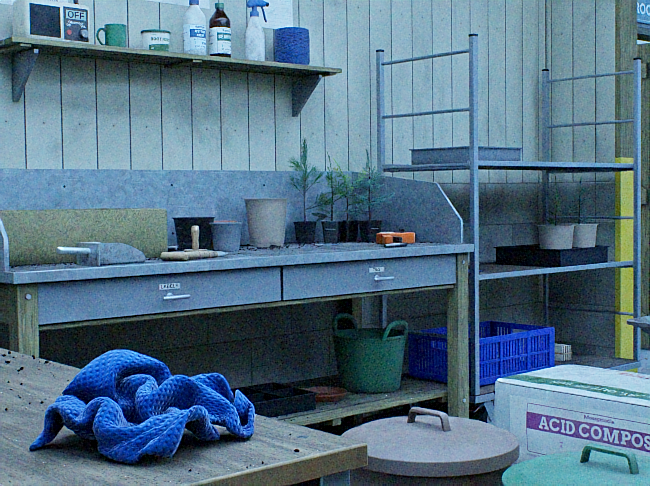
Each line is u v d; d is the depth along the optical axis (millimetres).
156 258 3448
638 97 5120
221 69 4210
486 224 5383
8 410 902
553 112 5658
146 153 4005
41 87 3708
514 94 5508
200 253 3375
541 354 4826
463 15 5217
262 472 702
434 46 5081
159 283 3220
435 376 4662
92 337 3871
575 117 5549
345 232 4516
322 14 4589
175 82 4085
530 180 5621
